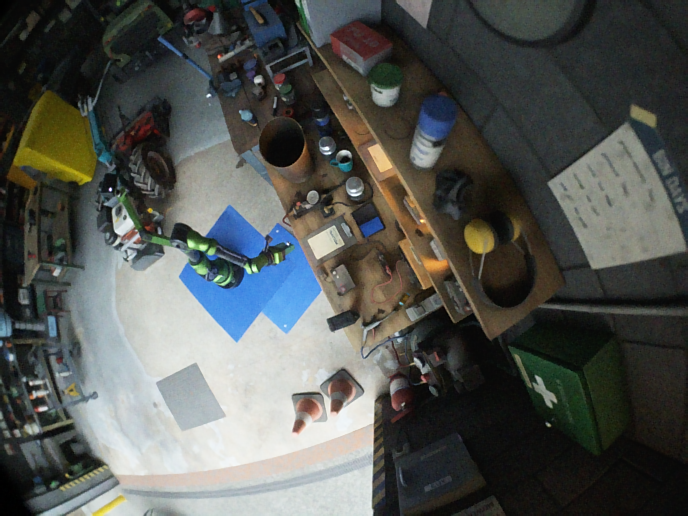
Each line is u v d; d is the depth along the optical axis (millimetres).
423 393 1631
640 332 349
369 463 1788
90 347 1928
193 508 1606
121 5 1515
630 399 396
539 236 588
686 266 218
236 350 1961
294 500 1705
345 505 1700
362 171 1360
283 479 1751
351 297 1260
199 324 1996
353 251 1290
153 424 1805
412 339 1722
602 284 446
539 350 610
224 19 824
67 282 2061
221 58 1406
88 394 1810
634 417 378
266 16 1127
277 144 1233
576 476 418
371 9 629
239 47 1410
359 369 1934
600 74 247
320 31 635
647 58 158
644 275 316
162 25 2051
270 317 1992
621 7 142
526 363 671
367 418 1864
